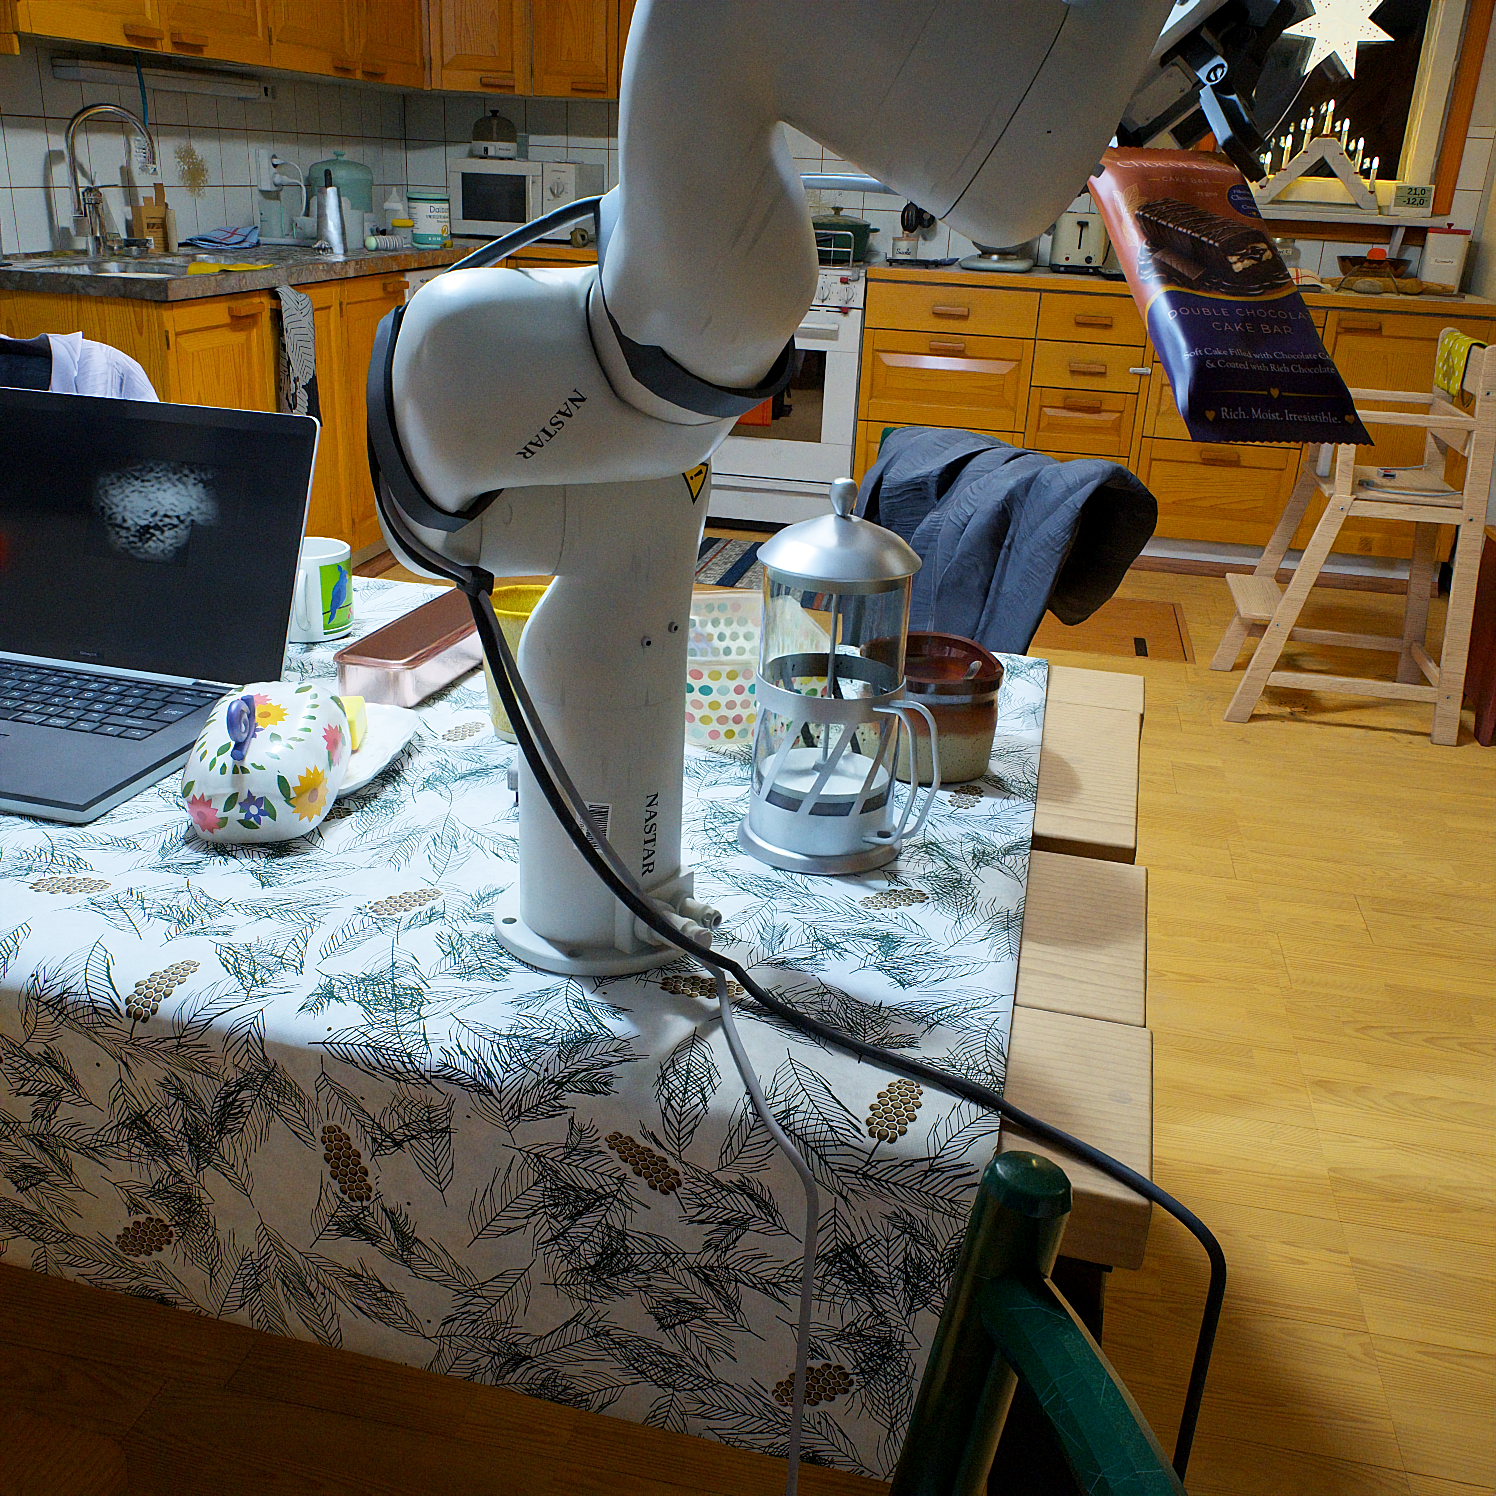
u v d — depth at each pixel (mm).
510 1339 797
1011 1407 1139
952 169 518
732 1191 718
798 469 4872
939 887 943
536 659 779
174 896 885
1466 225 4727
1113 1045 782
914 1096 720
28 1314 1566
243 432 1193
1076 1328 447
